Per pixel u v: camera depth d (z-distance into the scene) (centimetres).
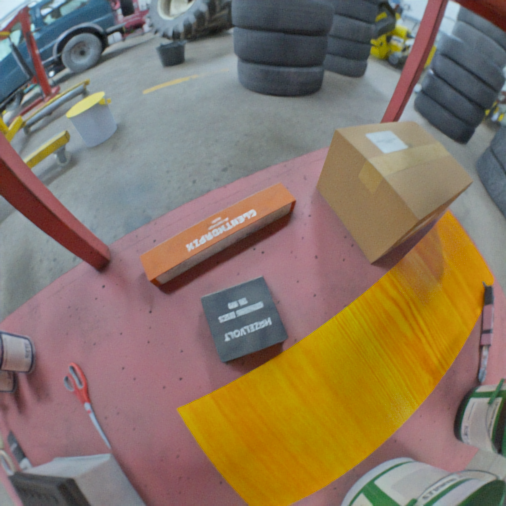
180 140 94.4
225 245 46.2
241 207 46.8
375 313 41.5
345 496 22.7
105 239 69.6
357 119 110.5
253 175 57.1
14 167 16.1
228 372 36.2
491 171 86.3
